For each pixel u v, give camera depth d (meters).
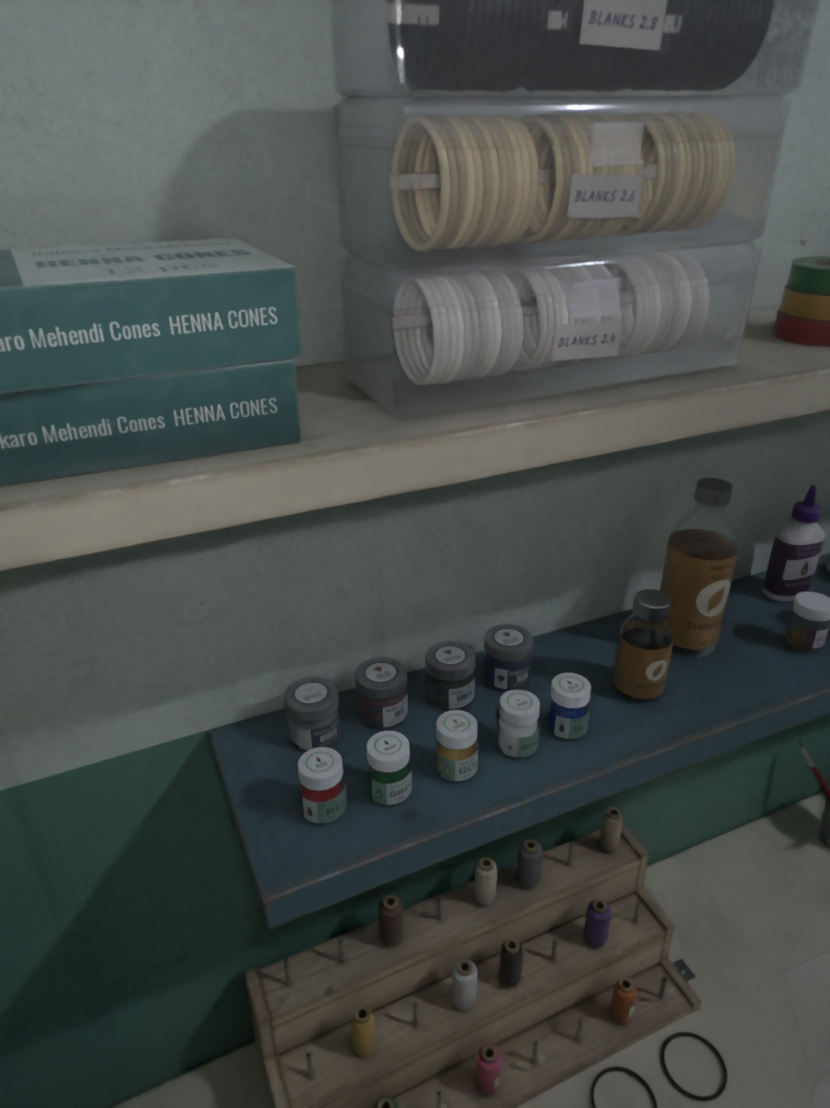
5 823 0.624
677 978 0.922
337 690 0.643
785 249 0.700
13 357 0.349
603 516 0.752
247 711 0.675
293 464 0.384
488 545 0.707
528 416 0.463
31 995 0.714
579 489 0.723
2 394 0.357
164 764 0.663
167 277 0.363
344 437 0.433
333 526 0.629
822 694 0.698
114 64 0.440
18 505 0.340
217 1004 0.827
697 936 0.985
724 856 1.089
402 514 0.653
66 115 0.441
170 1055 0.831
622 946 0.897
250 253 0.419
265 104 0.479
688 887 1.046
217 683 0.649
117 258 0.402
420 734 0.661
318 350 0.560
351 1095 0.781
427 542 0.676
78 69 0.435
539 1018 0.876
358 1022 0.766
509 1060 0.847
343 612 0.672
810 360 0.563
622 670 0.689
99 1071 0.795
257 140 0.485
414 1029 0.817
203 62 0.457
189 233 0.492
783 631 0.793
